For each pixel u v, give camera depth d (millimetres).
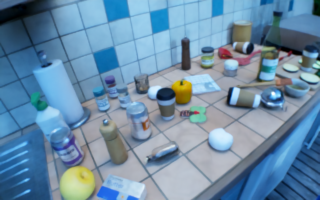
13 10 532
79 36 665
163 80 863
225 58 964
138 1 719
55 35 619
